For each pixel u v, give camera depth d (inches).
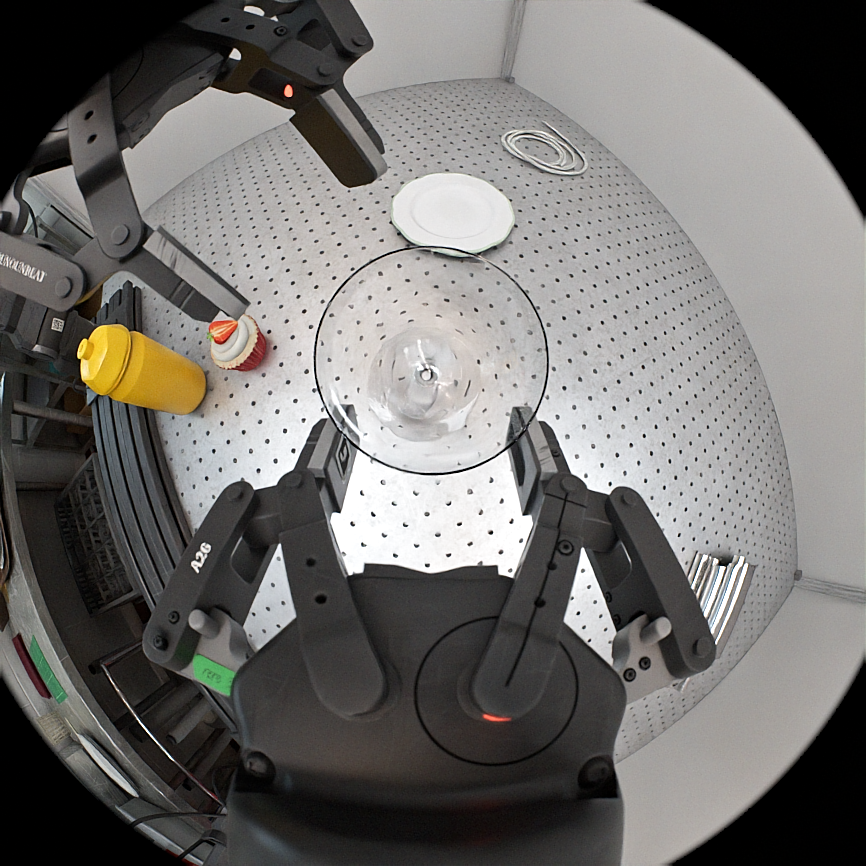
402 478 13.30
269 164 15.10
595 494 3.49
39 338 6.24
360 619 2.05
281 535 2.64
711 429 13.69
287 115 15.06
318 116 2.25
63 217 17.09
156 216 14.85
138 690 26.17
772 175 5.07
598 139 15.70
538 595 2.21
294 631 2.16
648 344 14.04
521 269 14.27
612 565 3.32
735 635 12.42
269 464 13.27
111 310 12.38
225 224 14.55
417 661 2.03
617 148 14.90
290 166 15.03
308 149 15.22
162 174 13.10
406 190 14.07
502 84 16.64
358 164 2.94
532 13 6.88
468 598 2.45
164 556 11.21
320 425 4.53
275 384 13.60
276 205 14.64
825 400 8.73
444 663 2.02
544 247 14.45
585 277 14.32
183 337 13.81
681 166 11.23
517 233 14.50
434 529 13.12
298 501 3.18
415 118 15.61
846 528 7.16
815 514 10.83
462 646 2.12
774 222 7.29
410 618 2.31
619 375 13.84
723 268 13.59
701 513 13.26
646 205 15.15
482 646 2.12
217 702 10.63
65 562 25.87
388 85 15.69
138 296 13.73
